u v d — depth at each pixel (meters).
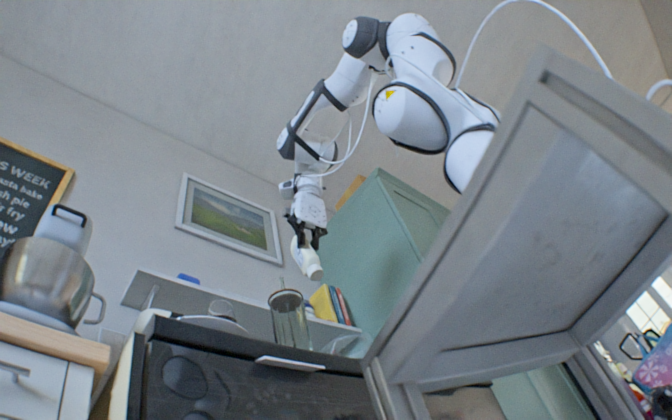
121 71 1.784
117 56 1.732
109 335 1.017
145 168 1.725
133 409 0.426
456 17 2.046
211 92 1.995
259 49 1.918
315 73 2.078
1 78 1.410
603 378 0.462
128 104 1.902
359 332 1.540
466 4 2.007
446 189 2.871
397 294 1.538
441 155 2.655
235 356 0.612
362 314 1.648
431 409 0.815
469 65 2.262
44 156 1.297
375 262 1.719
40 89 1.565
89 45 1.652
